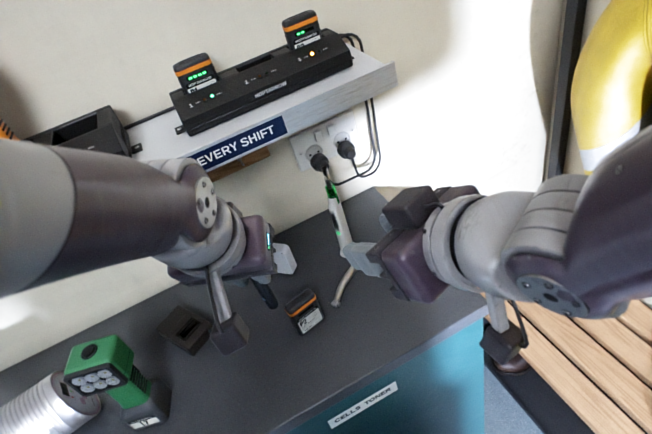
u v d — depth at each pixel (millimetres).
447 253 302
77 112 700
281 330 801
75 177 188
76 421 708
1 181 148
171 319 850
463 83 997
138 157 649
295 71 669
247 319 839
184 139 657
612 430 955
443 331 725
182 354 814
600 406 994
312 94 666
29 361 892
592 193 184
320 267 893
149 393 701
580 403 1009
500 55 998
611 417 973
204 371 775
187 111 643
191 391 752
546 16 994
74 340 906
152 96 735
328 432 769
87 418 722
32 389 711
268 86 661
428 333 726
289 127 639
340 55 683
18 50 627
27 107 668
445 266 298
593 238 185
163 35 693
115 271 882
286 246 864
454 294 770
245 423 687
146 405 692
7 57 626
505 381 1445
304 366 736
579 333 1129
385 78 662
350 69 700
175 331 825
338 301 805
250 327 823
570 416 1324
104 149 601
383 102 934
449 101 1008
